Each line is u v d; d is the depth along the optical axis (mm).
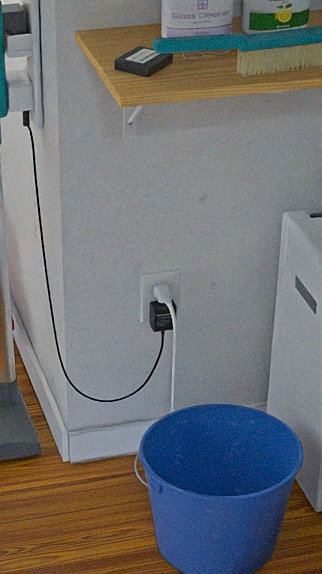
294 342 2528
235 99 2370
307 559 2526
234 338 2681
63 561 2515
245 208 2509
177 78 2058
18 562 2511
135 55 2083
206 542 2401
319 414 2464
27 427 2774
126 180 2407
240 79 2057
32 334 2930
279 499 2379
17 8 2320
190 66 2096
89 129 2329
